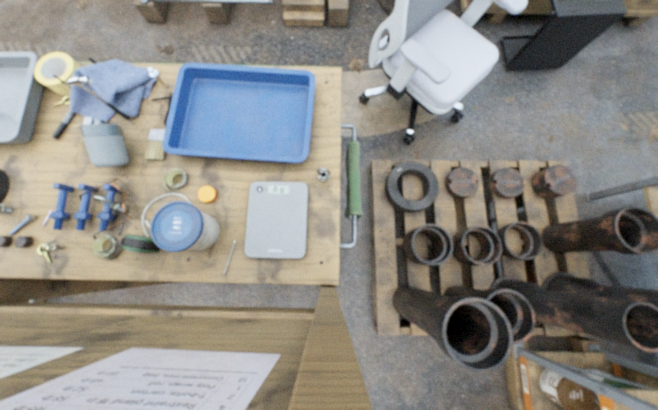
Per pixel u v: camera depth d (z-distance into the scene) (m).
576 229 1.251
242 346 0.373
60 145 0.767
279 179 0.747
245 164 0.756
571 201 1.497
